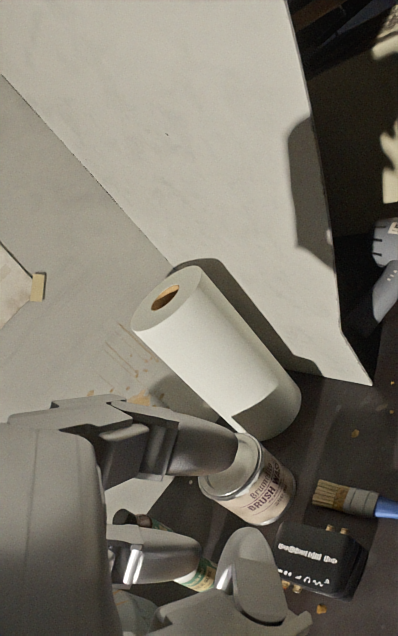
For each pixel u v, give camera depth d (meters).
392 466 0.339
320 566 0.271
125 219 0.492
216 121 0.274
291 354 0.506
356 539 0.307
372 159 0.520
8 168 0.412
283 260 0.360
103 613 0.053
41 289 0.436
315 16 0.385
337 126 0.516
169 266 0.526
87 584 0.055
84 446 0.093
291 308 0.417
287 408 0.467
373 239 0.505
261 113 0.243
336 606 0.270
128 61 0.274
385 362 0.440
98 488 0.081
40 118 0.428
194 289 0.396
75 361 0.461
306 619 0.079
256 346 0.447
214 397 0.445
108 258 0.481
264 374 0.445
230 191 0.330
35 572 0.052
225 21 0.200
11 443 0.081
